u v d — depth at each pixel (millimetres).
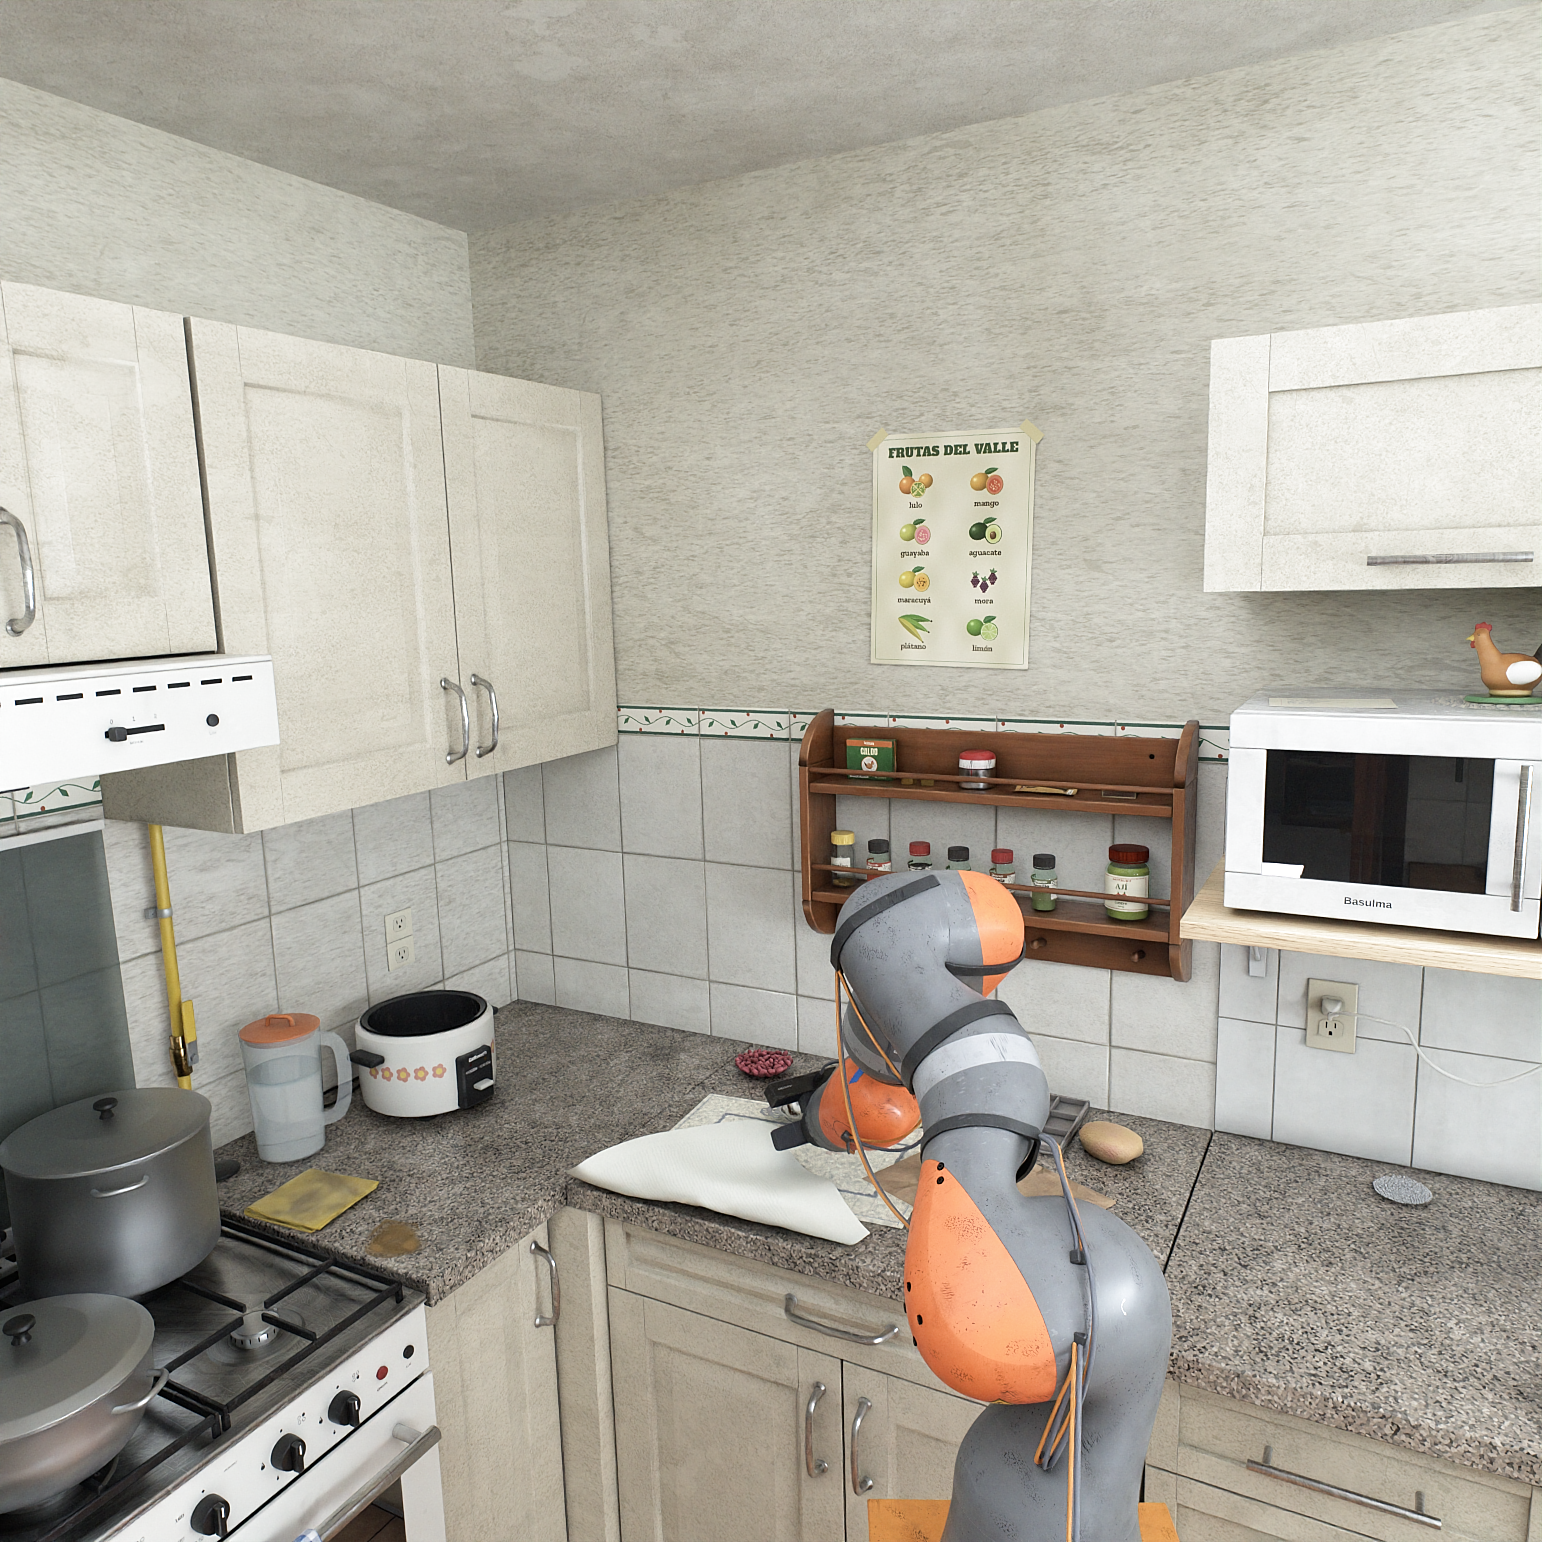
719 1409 1839
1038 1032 2105
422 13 1488
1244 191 1747
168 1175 1580
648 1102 2144
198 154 1902
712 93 1763
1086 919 1925
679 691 2362
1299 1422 1406
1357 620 1764
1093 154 1839
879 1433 1700
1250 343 1478
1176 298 1814
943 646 2077
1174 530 1868
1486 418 1379
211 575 1611
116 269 1793
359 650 1831
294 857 2133
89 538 1450
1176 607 1884
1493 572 1393
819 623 2190
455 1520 1741
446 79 1686
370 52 1593
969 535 2024
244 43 1556
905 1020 1258
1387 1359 1405
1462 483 1401
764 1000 2375
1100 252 1856
